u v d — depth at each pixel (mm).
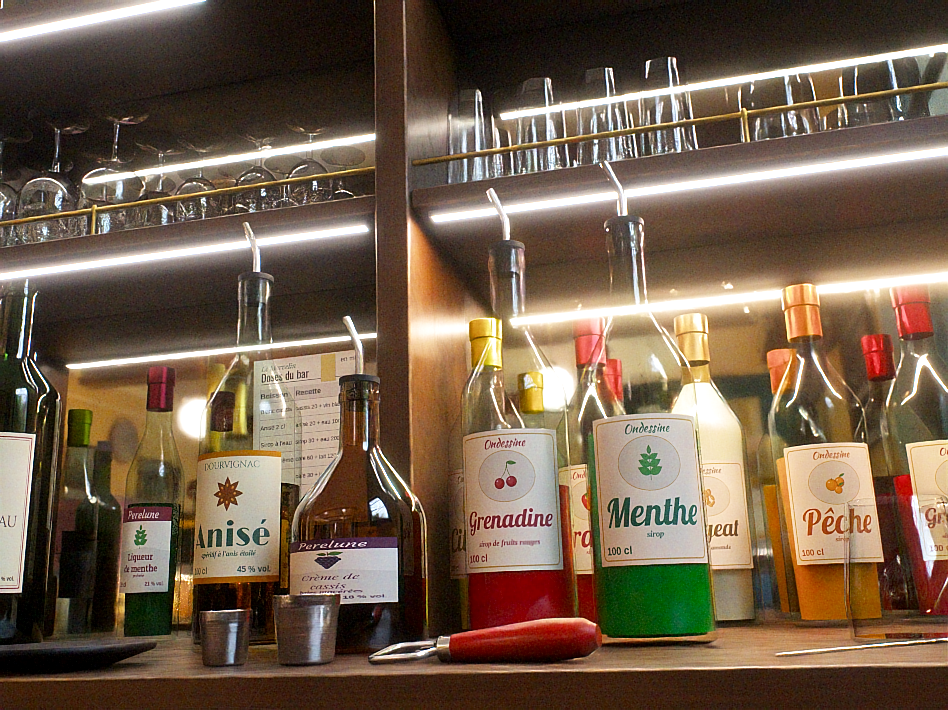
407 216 917
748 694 431
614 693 446
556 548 674
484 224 973
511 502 675
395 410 869
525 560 664
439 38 1115
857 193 929
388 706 471
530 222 972
